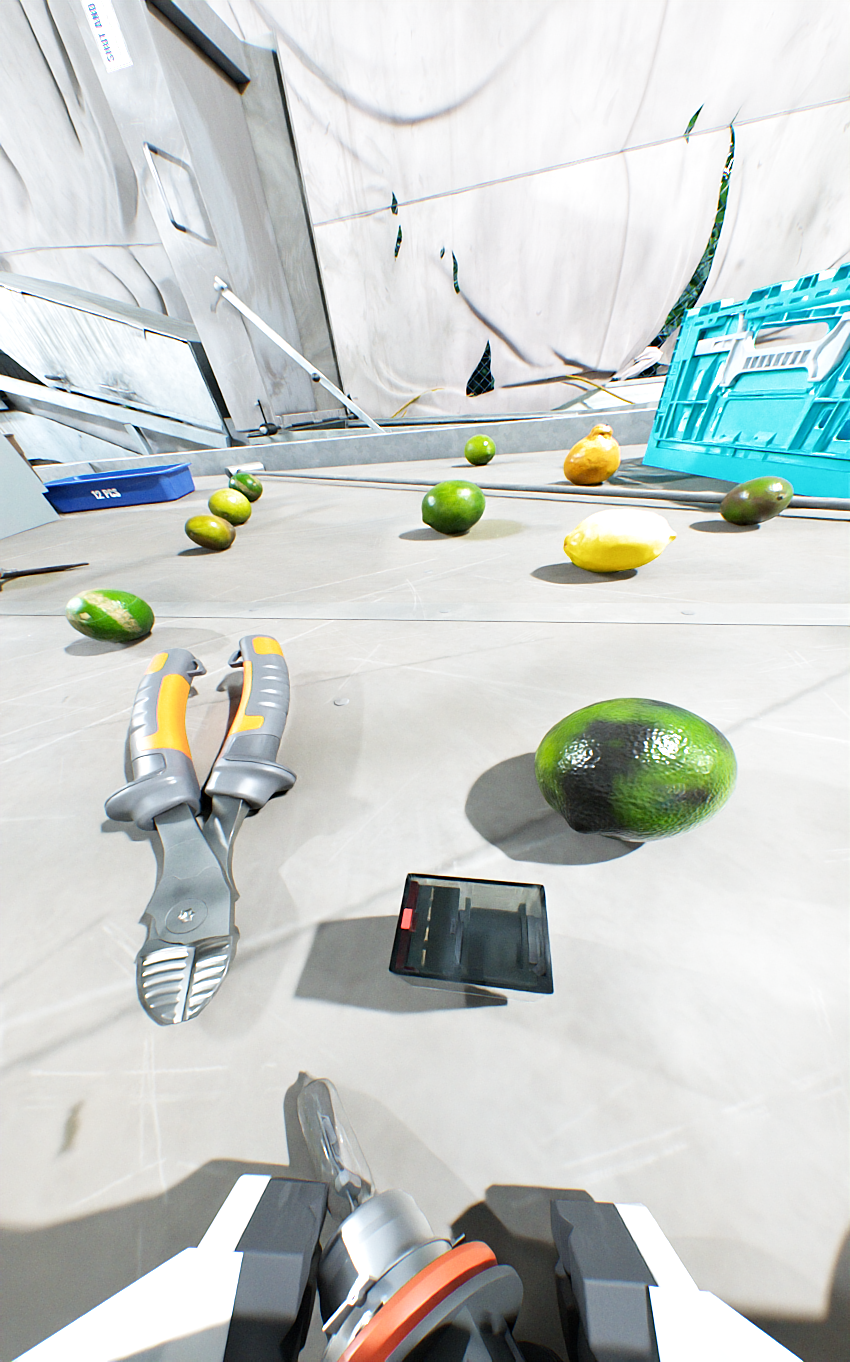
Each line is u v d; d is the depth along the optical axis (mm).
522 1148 79
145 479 770
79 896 131
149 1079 92
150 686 185
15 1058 98
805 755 149
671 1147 77
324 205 2026
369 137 1835
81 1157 83
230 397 1585
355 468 973
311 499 684
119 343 1556
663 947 104
